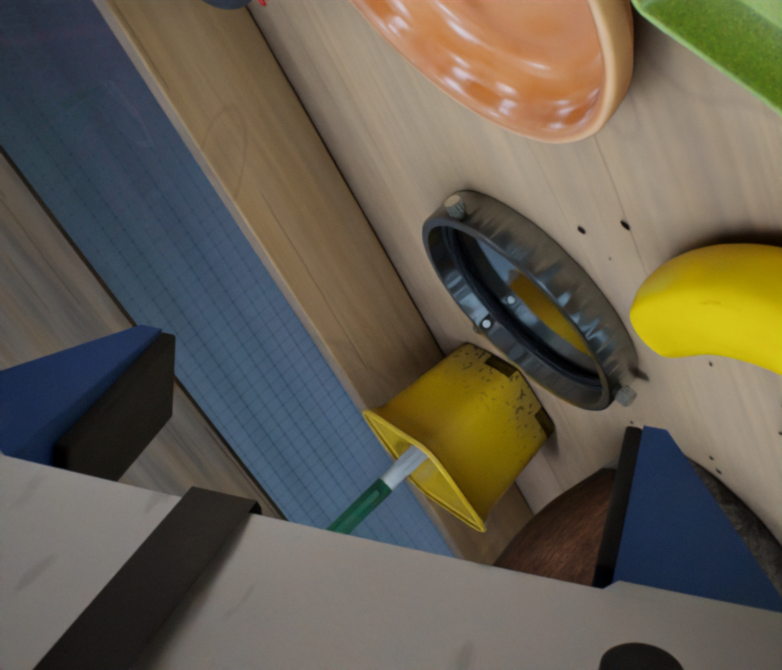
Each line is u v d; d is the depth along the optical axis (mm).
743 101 433
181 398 855
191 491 118
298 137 766
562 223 611
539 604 109
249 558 111
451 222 654
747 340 457
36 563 107
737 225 493
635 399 697
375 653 102
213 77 718
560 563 673
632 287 602
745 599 136
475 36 516
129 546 111
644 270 581
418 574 112
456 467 792
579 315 628
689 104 459
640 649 102
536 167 589
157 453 861
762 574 141
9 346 768
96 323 797
